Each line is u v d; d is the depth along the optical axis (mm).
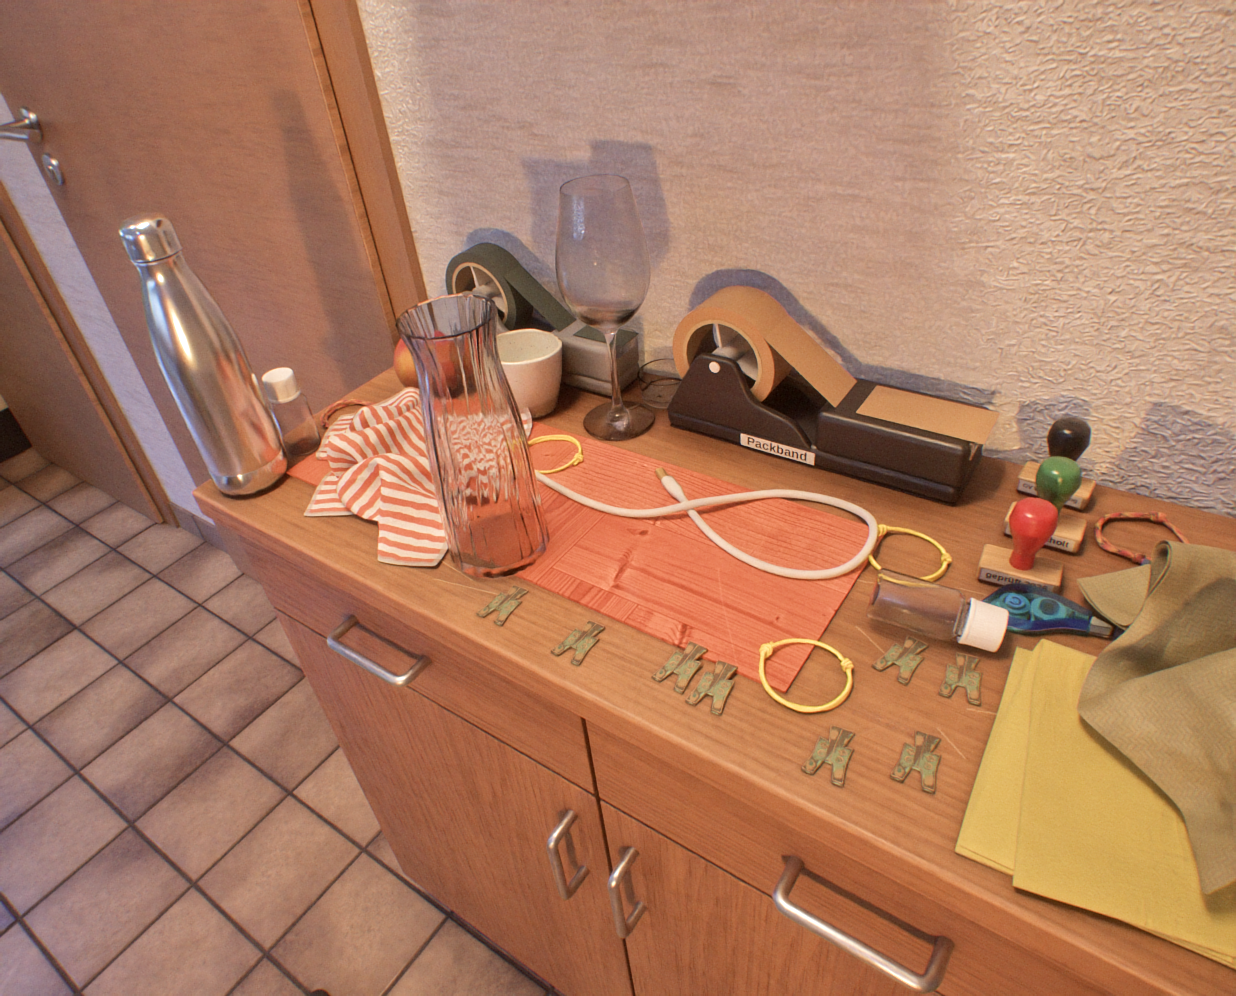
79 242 1495
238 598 1926
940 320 667
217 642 1815
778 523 648
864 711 503
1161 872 400
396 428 747
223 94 1003
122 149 1219
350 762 1052
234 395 699
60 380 2013
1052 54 526
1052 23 517
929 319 672
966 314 652
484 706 694
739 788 487
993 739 474
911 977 466
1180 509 617
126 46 1067
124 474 2128
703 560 623
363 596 663
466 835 932
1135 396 610
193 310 656
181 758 1569
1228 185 510
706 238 755
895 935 514
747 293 702
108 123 1202
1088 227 568
